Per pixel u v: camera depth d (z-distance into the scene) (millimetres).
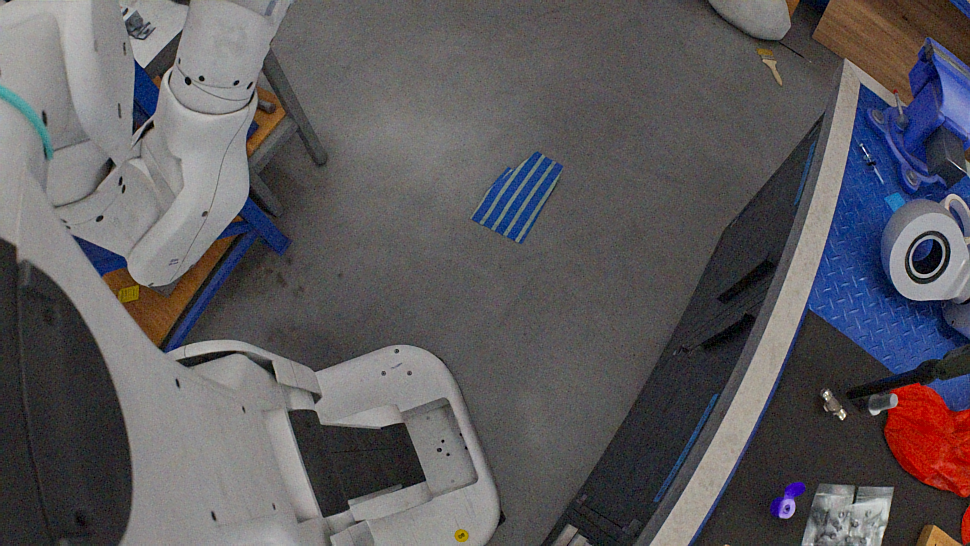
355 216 1694
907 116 654
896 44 1645
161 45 877
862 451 545
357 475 620
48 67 161
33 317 122
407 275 1619
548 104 1809
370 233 1672
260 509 292
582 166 1720
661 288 1570
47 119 161
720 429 577
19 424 100
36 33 152
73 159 263
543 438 1442
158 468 185
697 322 1208
